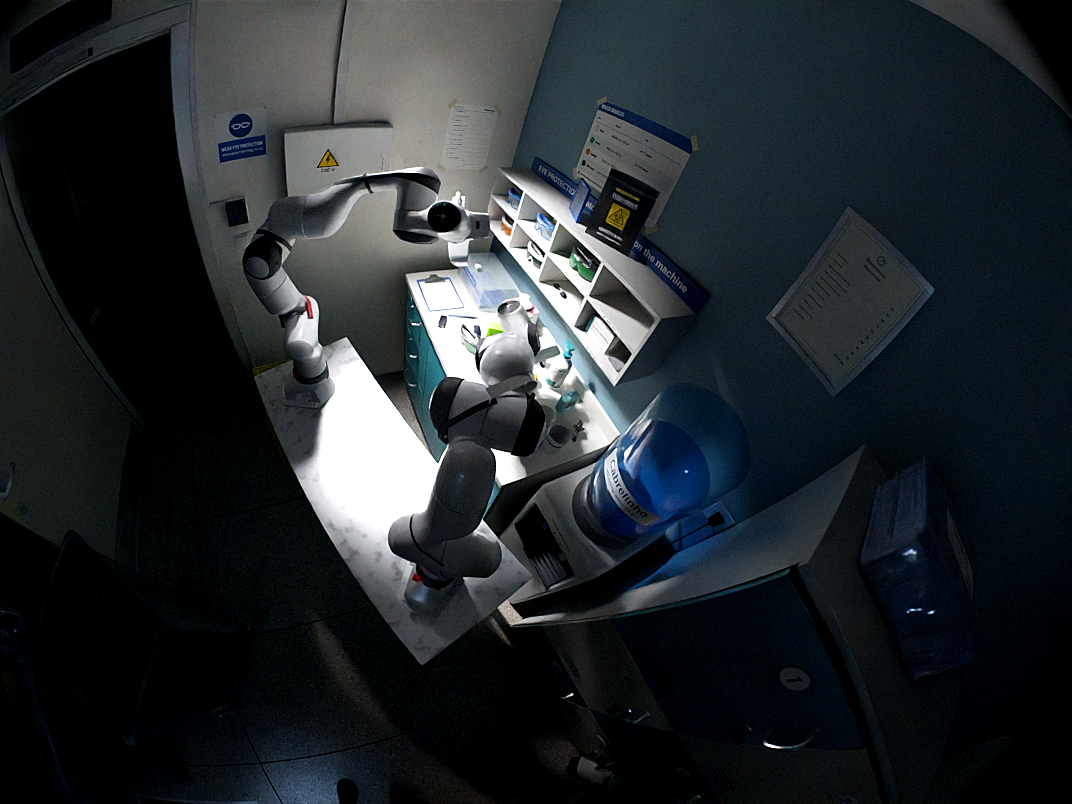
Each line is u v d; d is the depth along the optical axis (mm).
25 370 469
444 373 1364
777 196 573
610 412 1262
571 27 864
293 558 1432
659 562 1074
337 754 872
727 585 431
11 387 383
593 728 878
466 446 582
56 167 570
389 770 887
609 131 927
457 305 1522
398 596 883
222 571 1246
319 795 682
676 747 502
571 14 834
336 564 1487
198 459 1543
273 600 1265
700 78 603
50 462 579
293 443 1093
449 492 574
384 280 1659
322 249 1358
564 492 1008
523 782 961
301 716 945
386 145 1059
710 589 467
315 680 1089
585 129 1010
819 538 323
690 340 900
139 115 1447
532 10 849
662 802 684
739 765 331
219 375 1915
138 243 1791
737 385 794
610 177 841
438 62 933
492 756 1042
